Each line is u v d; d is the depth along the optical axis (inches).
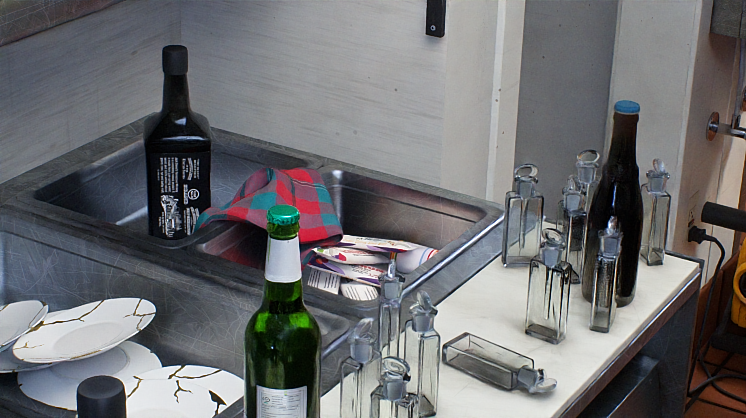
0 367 67.98
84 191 80.40
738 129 122.12
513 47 86.96
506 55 86.42
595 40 132.02
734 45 123.95
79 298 73.55
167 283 70.53
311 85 86.55
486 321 67.26
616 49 117.89
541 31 134.43
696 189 124.53
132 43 86.60
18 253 74.91
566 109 135.78
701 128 121.78
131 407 65.05
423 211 78.74
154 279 70.86
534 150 138.92
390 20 82.31
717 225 126.90
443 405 60.99
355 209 80.89
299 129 88.07
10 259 75.30
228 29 88.28
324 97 86.36
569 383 62.76
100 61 84.61
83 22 82.64
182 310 70.35
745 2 114.60
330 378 62.49
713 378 129.57
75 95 83.51
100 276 72.47
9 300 75.38
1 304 74.99
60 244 73.39
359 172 80.57
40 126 81.70
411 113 83.66
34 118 81.15
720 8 115.28
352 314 67.29
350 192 80.77
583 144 136.09
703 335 135.42
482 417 60.28
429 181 84.58
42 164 81.20
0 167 79.83
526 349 65.16
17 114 79.96
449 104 82.89
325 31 84.78
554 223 76.79
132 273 71.41
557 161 138.06
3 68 78.26
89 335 68.08
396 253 78.29
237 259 74.81
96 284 72.74
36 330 69.18
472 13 82.62
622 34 116.99
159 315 71.17
